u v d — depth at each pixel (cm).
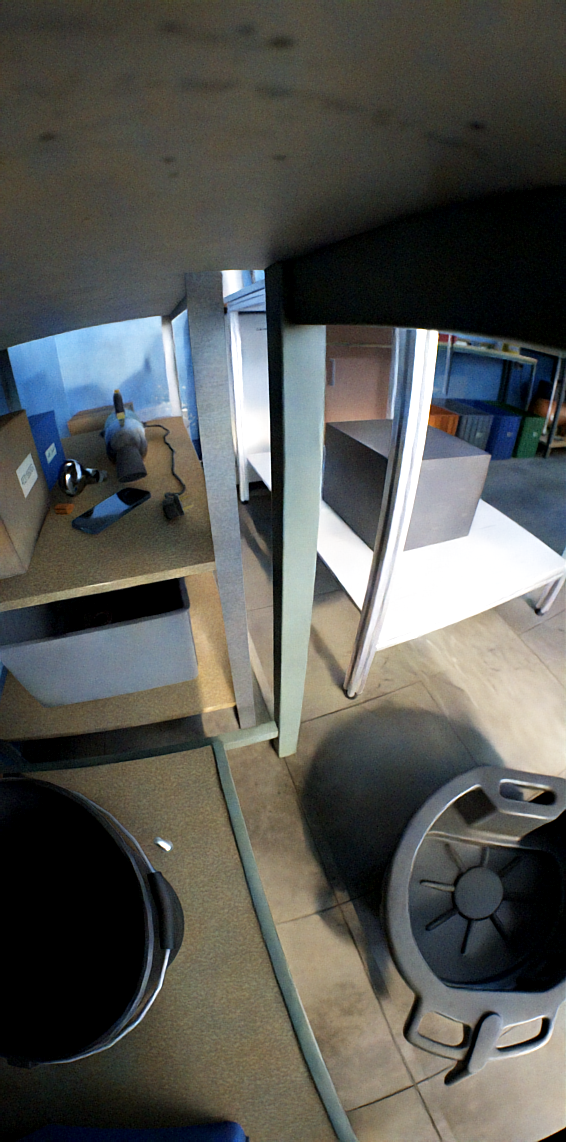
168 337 101.9
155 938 17.8
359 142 5.1
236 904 34.8
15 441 49.2
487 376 229.6
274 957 28.0
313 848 53.0
